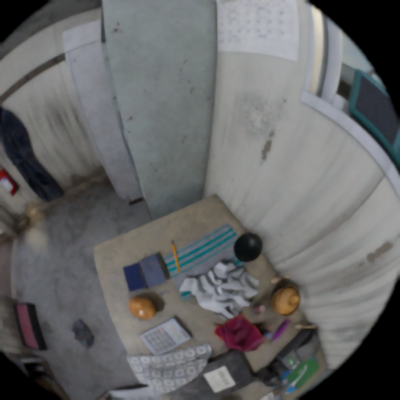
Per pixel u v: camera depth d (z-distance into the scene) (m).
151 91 0.321
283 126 0.249
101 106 0.736
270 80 0.209
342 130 0.115
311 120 0.174
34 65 0.387
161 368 0.219
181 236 0.559
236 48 0.216
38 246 1.197
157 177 0.576
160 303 0.395
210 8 0.134
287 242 0.353
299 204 0.283
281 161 0.298
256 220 0.477
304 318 0.260
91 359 0.489
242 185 0.488
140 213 1.523
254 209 0.469
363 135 0.069
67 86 0.806
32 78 0.479
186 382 0.160
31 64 0.351
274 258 0.428
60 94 0.820
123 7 0.089
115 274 0.458
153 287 0.432
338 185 0.163
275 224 0.389
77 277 1.038
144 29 0.168
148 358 0.249
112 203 1.625
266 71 0.201
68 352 0.458
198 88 0.366
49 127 0.978
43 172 1.195
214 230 0.566
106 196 1.701
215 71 0.336
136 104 0.331
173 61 0.272
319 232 0.233
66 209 1.584
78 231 1.376
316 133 0.177
